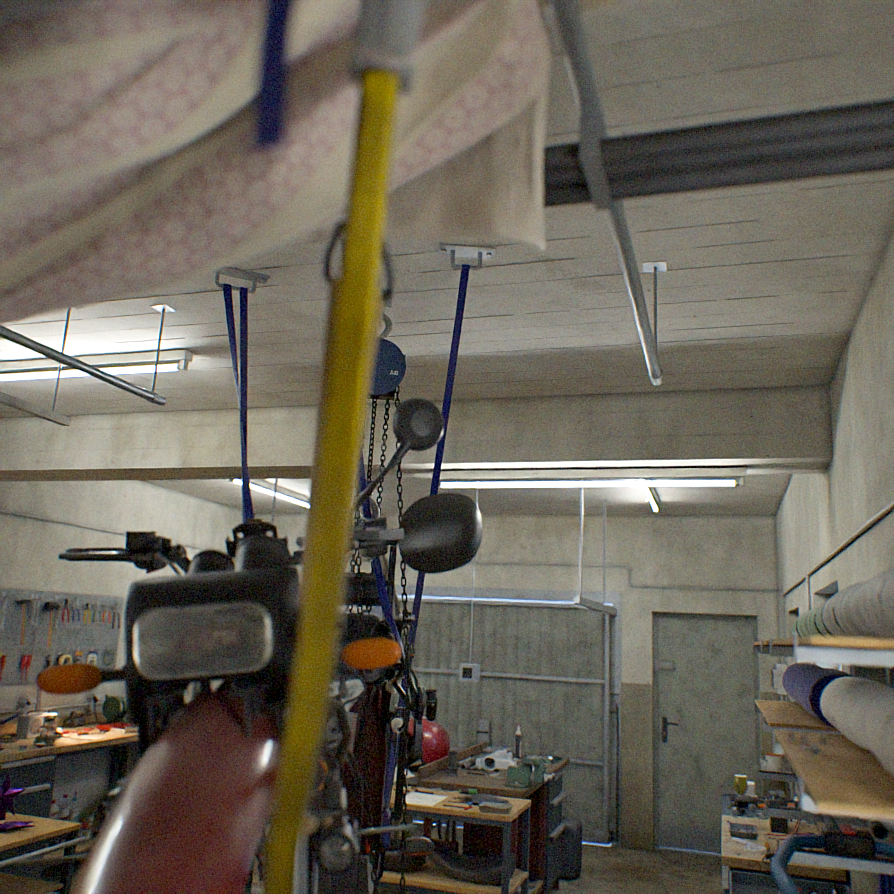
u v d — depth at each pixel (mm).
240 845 1177
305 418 4450
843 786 1321
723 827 4066
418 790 4721
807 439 3652
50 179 929
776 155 1236
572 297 2860
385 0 760
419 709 2426
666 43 1625
